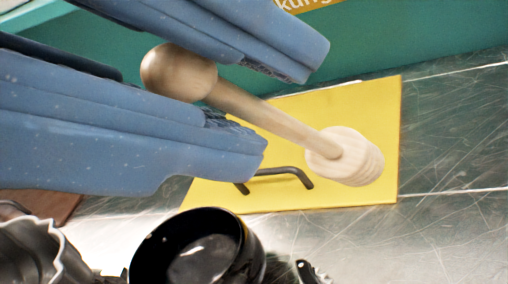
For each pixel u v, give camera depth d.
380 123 0.542
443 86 0.558
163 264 0.463
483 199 0.410
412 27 0.582
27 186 0.052
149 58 0.072
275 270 0.444
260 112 0.095
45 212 0.709
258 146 0.082
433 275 0.373
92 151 0.055
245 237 0.396
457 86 0.547
